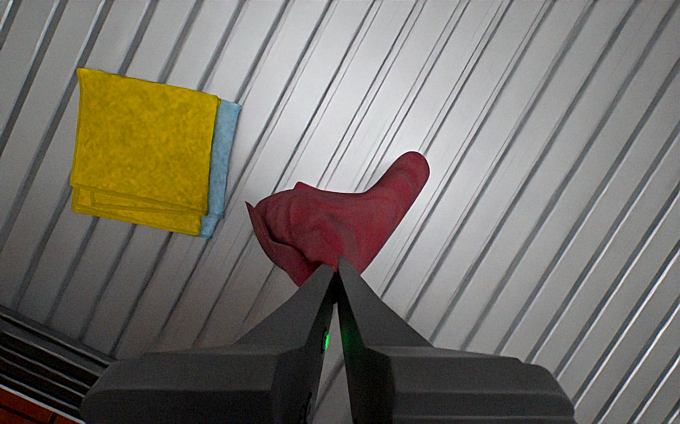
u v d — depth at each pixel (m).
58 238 0.341
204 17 0.319
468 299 0.361
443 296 0.360
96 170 0.319
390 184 0.213
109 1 0.320
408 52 0.328
